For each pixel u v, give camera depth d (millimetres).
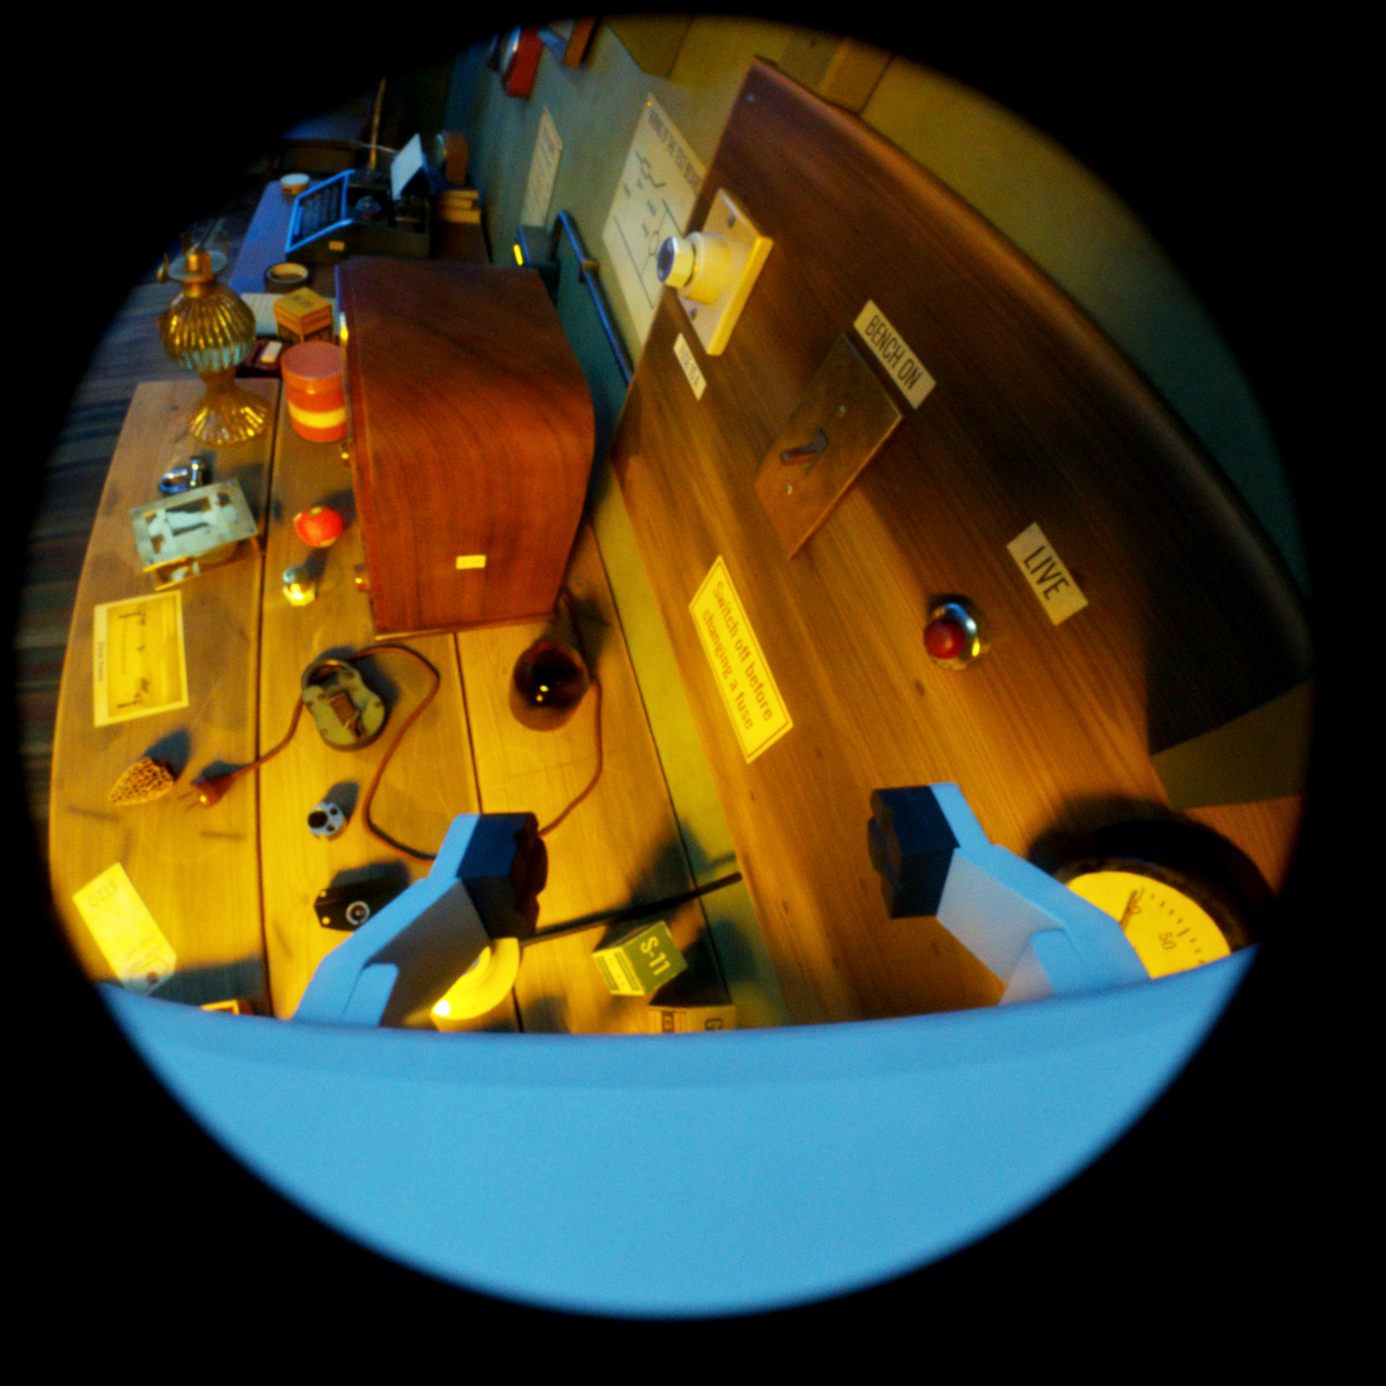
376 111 1269
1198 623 170
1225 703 164
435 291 483
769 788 416
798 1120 50
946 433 255
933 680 277
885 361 280
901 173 251
